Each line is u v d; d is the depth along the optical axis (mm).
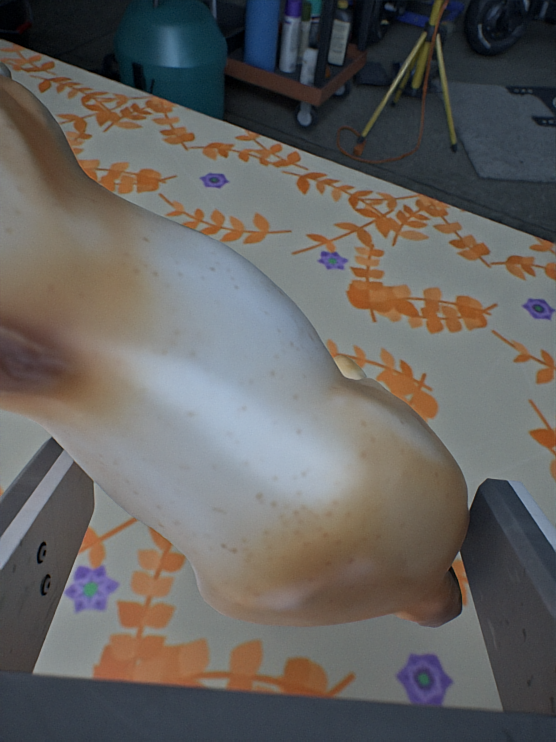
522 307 441
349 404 89
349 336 401
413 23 2864
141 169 502
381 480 89
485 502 114
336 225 481
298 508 86
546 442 361
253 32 1953
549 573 92
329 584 92
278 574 89
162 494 88
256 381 85
